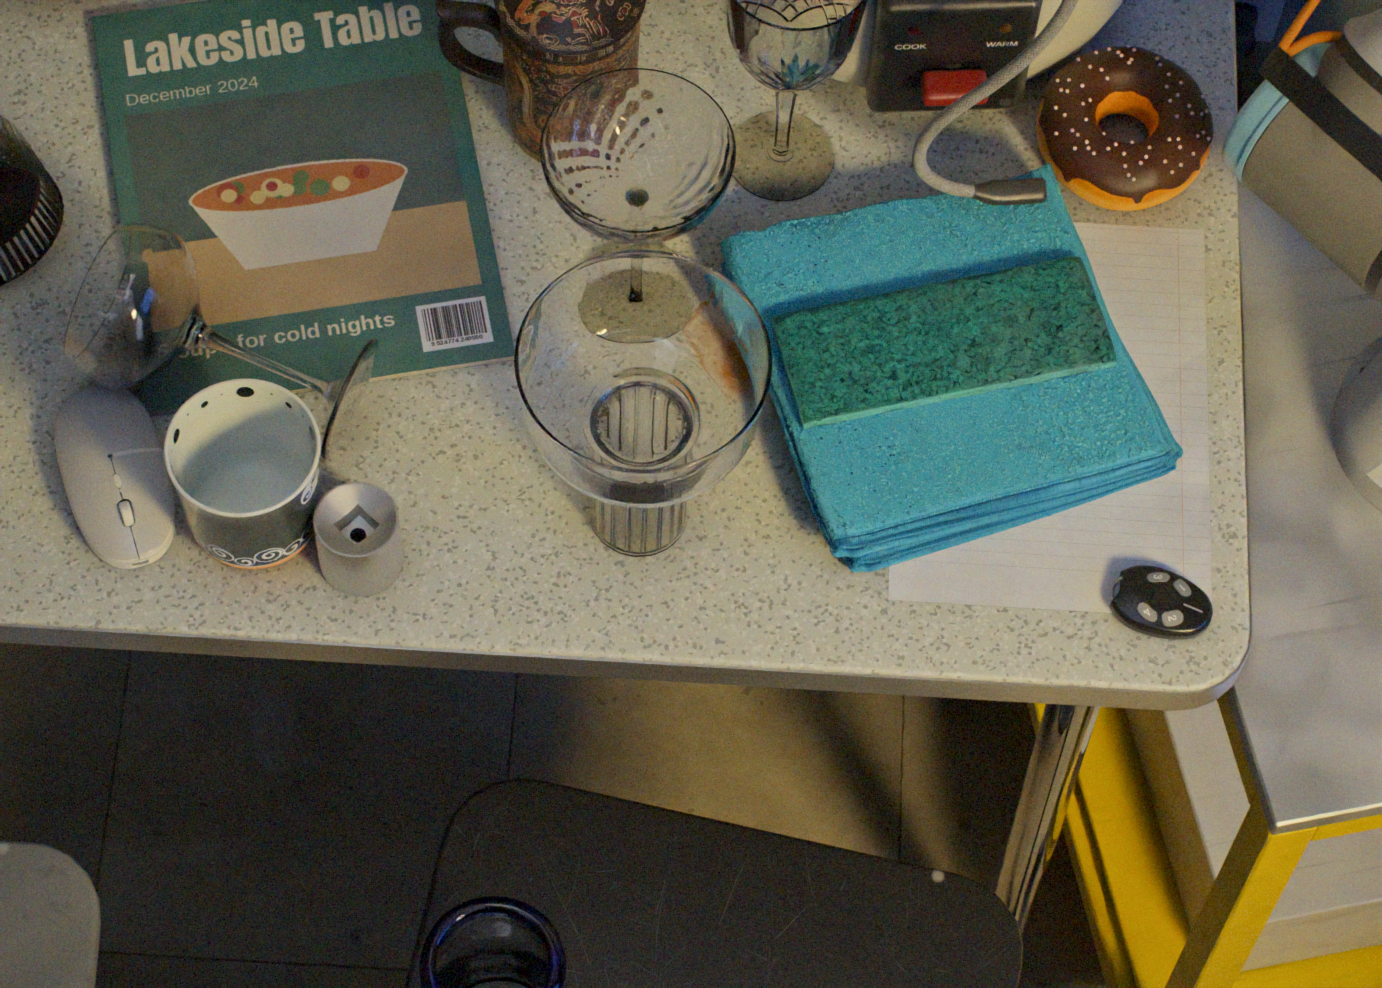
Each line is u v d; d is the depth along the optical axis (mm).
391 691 2586
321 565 1799
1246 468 1857
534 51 1830
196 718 2572
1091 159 1899
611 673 1807
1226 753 2230
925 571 1819
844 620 1804
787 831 2540
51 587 1802
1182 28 1990
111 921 2494
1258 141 1803
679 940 2018
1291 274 1968
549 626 1798
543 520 1828
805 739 2576
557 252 1907
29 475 1833
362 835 2531
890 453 1818
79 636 1801
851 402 1822
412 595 1805
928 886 2038
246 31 1967
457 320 1879
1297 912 2179
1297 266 1971
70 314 1881
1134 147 1901
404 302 1884
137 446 1819
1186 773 2223
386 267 1894
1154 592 1801
